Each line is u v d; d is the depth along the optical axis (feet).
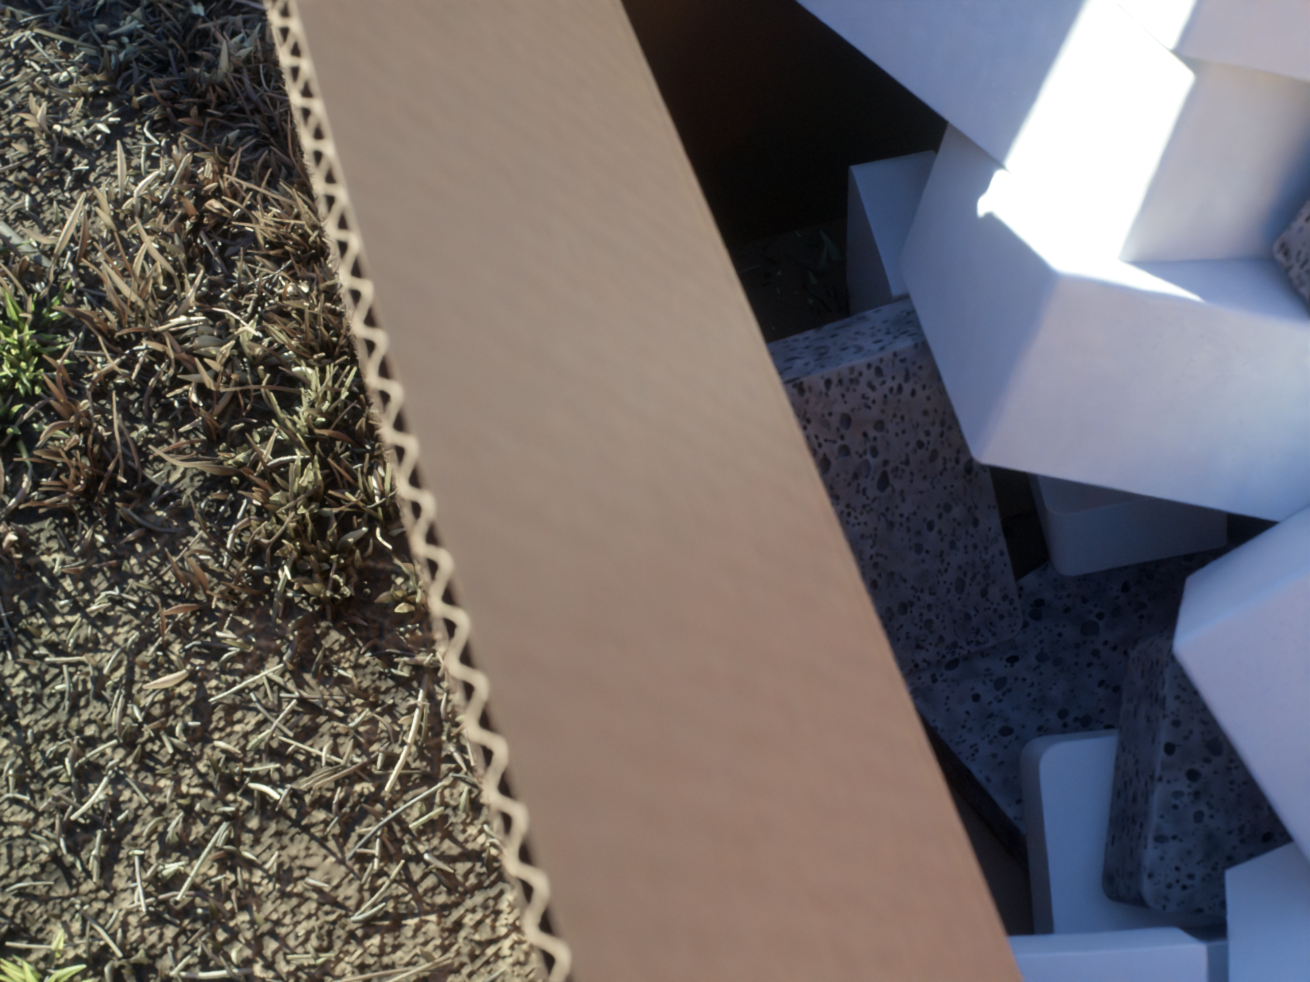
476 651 0.660
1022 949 1.346
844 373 1.528
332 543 1.927
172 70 2.246
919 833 0.937
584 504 0.802
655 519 0.859
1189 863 1.484
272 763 1.825
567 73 1.099
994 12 1.382
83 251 2.108
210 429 1.997
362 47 0.855
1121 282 1.280
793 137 1.928
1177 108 1.241
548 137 1.009
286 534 1.925
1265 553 1.364
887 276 1.743
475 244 0.848
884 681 1.011
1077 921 1.574
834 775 0.881
